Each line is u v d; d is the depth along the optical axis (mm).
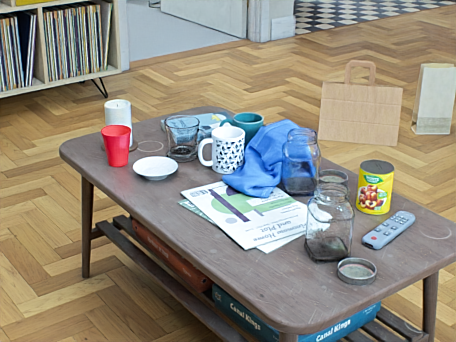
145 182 1735
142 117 3247
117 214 2445
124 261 2184
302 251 1461
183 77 3759
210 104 3403
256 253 1453
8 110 3315
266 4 4280
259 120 1894
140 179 1749
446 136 3081
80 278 2099
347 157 2878
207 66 3932
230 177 1697
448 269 2156
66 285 2066
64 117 3240
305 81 3719
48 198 2543
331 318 1269
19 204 2502
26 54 3125
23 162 2810
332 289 1342
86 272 2090
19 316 1933
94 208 2481
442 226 1556
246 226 1534
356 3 5356
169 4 4935
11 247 2248
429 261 1430
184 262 1778
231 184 1684
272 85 3657
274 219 1562
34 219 2408
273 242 1484
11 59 3082
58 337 1856
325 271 1396
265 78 3756
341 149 2948
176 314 1950
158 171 1778
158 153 1887
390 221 1544
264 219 1562
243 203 1627
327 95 3009
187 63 3978
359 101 2988
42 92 3539
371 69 2950
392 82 3719
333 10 5145
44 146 2950
